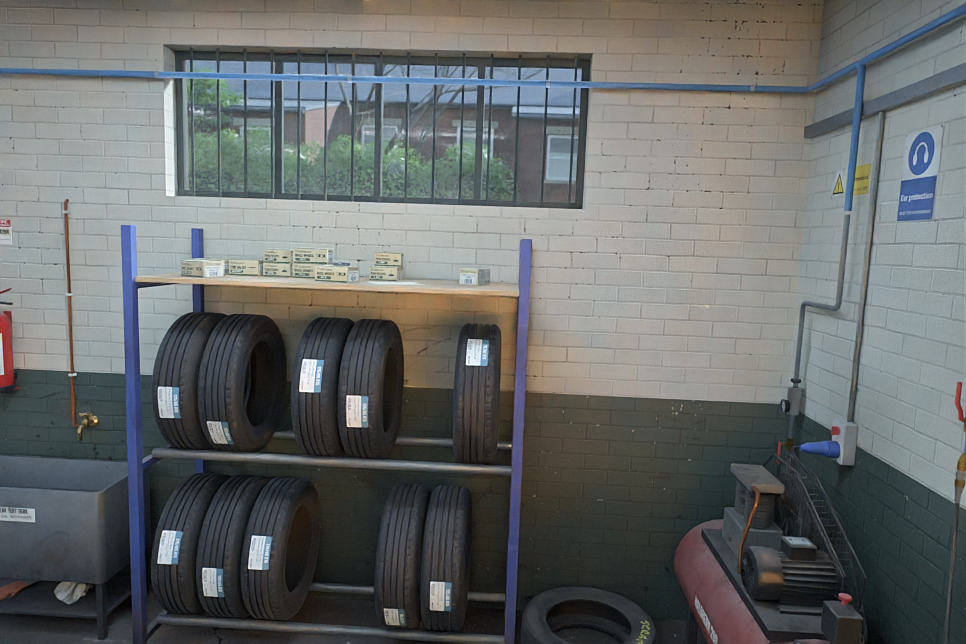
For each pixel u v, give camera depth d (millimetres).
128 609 3193
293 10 3024
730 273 3060
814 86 2821
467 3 2981
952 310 1971
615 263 3082
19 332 3275
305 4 3018
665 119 2994
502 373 3171
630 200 3045
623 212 3053
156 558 2707
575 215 3066
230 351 2645
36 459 3251
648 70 2974
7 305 3262
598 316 3115
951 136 2008
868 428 2403
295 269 2846
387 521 2744
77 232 3199
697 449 3165
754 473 2619
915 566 2097
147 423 3296
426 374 3191
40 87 3126
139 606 2727
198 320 2774
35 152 3164
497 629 3136
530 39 2985
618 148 3020
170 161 3182
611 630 3112
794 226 3020
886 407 2294
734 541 2608
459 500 2841
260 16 3035
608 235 3068
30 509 2863
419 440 3049
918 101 2182
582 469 3206
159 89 3098
